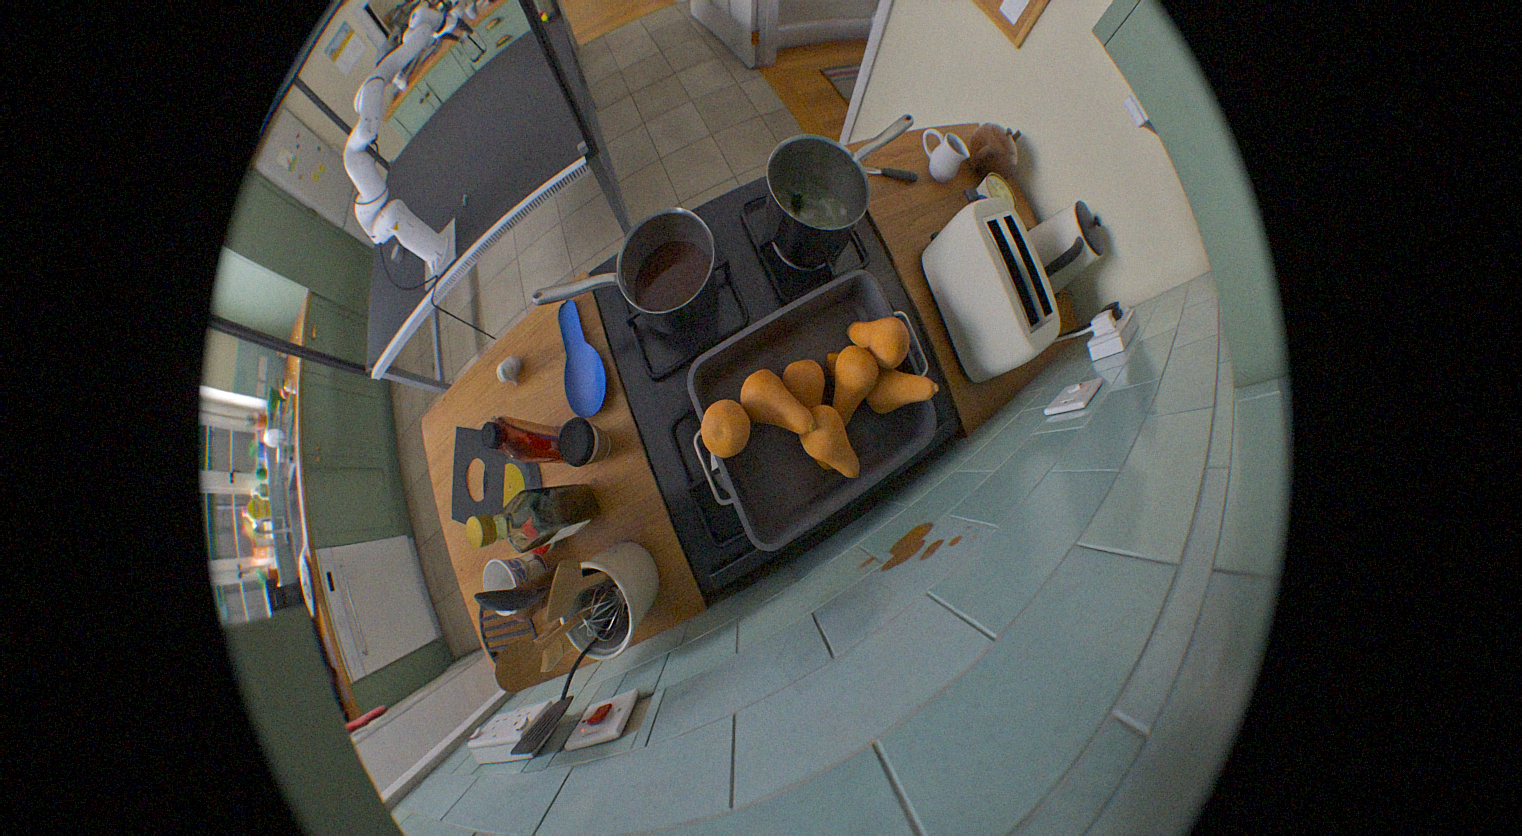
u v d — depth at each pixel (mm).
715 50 1628
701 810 162
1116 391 257
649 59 1623
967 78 581
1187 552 61
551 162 820
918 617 240
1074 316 603
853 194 517
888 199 607
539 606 431
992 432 498
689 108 1591
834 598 360
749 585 579
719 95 1598
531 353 584
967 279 472
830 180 546
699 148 1572
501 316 1515
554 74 530
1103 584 117
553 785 220
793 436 545
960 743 119
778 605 426
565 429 470
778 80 1607
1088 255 410
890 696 184
